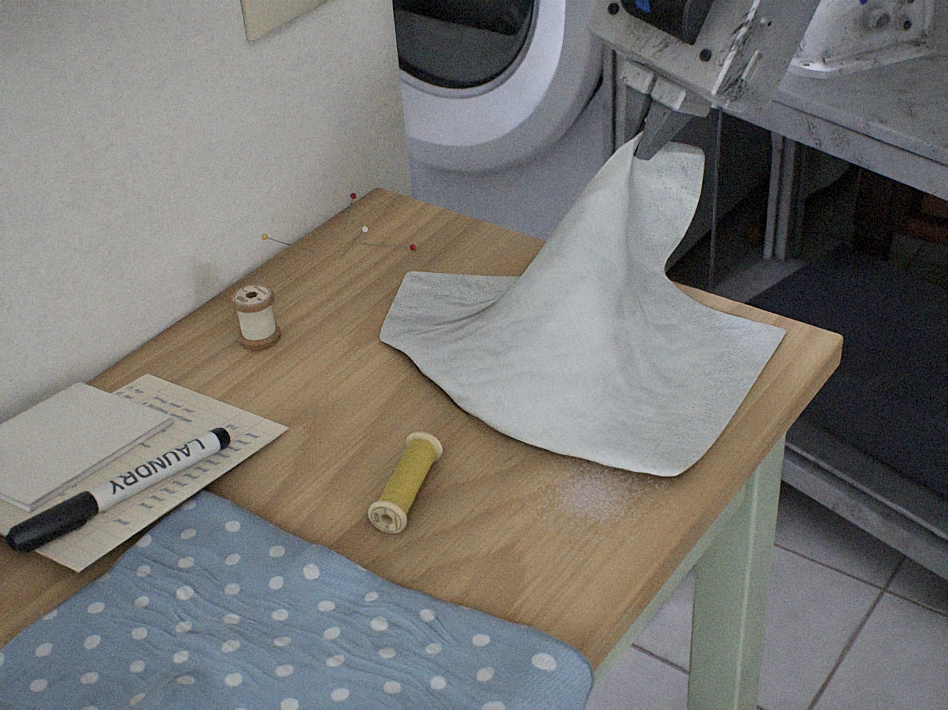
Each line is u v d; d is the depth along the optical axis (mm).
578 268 672
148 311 769
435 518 632
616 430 659
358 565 592
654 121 678
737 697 870
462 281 797
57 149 678
